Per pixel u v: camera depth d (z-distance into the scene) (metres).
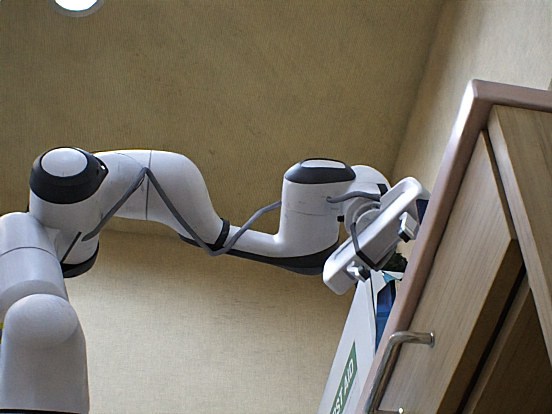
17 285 1.453
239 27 2.682
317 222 1.714
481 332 0.849
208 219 1.714
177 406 2.679
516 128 0.851
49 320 1.312
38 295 1.348
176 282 3.003
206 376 2.769
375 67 2.770
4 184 2.992
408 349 1.029
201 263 3.076
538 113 0.874
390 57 2.750
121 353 2.775
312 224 1.714
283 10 2.653
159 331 2.856
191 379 2.753
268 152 2.943
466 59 2.403
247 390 2.758
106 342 2.794
